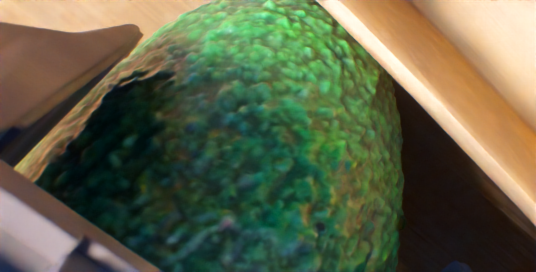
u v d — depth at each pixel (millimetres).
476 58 194
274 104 155
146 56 166
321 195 152
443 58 179
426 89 159
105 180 148
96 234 86
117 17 202
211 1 180
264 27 165
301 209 148
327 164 154
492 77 195
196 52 162
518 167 168
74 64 122
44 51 119
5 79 102
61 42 126
